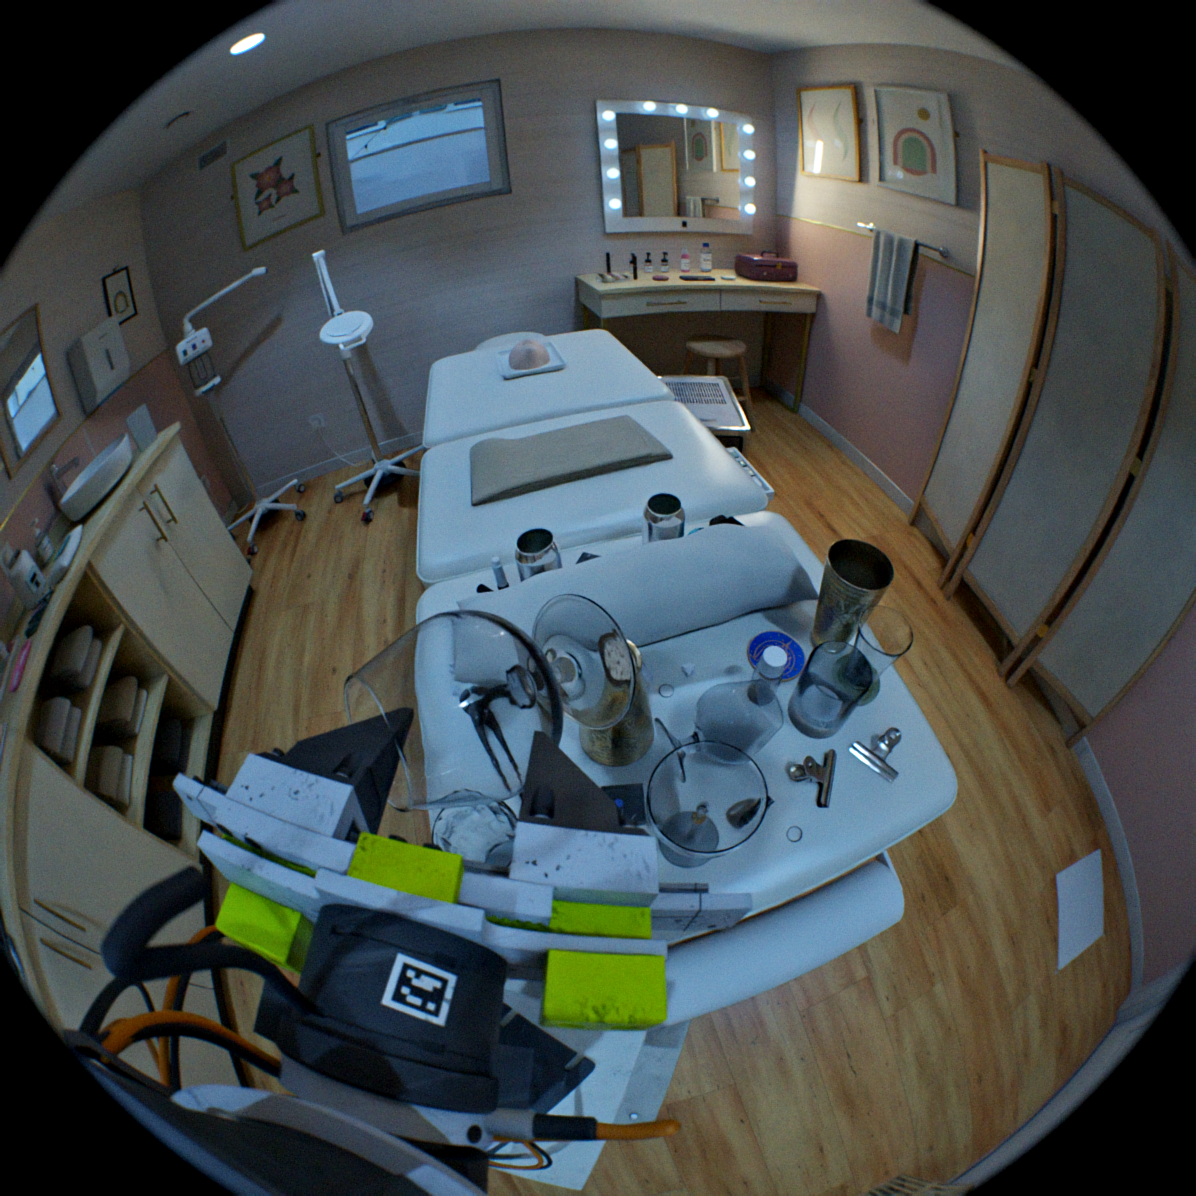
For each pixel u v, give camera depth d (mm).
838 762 549
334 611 1633
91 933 304
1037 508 968
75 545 655
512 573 806
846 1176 291
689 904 127
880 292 1380
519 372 1355
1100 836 757
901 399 1621
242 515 2182
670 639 695
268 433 2032
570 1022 83
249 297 1464
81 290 537
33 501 608
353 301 1720
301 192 1173
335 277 1593
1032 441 912
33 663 420
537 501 930
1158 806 513
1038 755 1034
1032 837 869
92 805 525
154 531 1018
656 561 615
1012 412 956
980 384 1105
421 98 1018
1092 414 644
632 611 608
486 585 790
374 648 1509
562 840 131
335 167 1168
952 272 1042
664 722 610
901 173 940
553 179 1535
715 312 2245
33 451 563
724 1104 592
